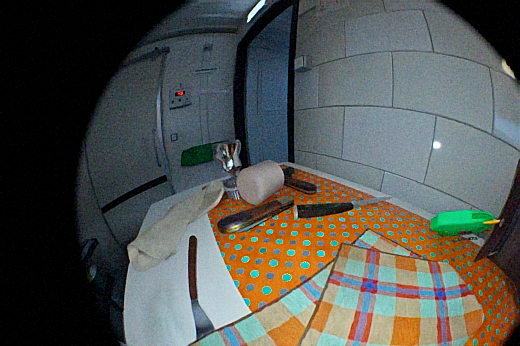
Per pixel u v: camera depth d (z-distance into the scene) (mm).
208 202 293
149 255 127
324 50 349
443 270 131
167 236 170
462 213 123
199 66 676
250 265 162
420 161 316
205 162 1234
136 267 97
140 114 443
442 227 157
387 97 308
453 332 56
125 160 476
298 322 104
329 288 138
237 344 72
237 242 195
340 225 240
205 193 319
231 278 141
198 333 69
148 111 501
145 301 66
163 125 731
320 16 247
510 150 91
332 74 387
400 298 117
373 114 363
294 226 236
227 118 1207
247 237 206
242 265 160
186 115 873
